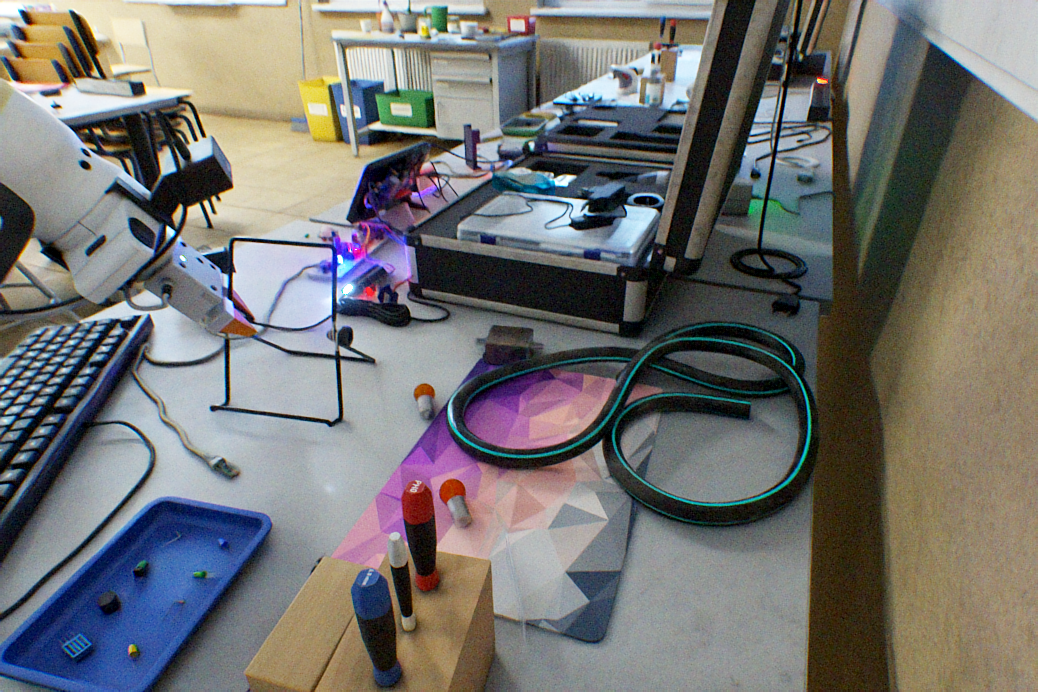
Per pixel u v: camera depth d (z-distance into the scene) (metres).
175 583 0.467
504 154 1.467
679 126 1.317
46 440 0.578
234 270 0.866
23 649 0.417
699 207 0.663
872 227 0.956
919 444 0.488
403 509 0.326
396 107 4.349
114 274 0.498
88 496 0.548
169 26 5.413
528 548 0.495
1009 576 0.302
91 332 0.752
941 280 0.525
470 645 0.346
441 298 0.856
